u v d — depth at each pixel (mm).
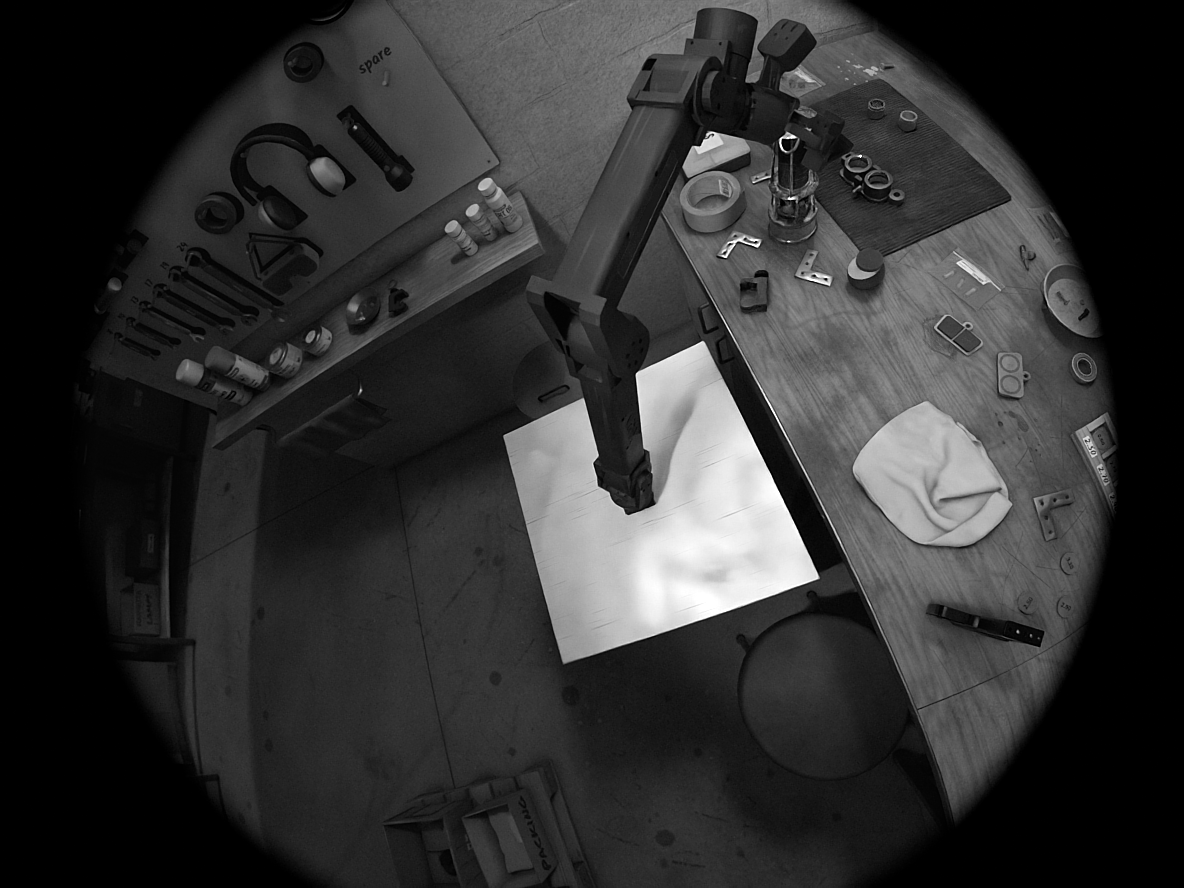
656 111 373
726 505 721
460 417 1920
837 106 804
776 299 745
